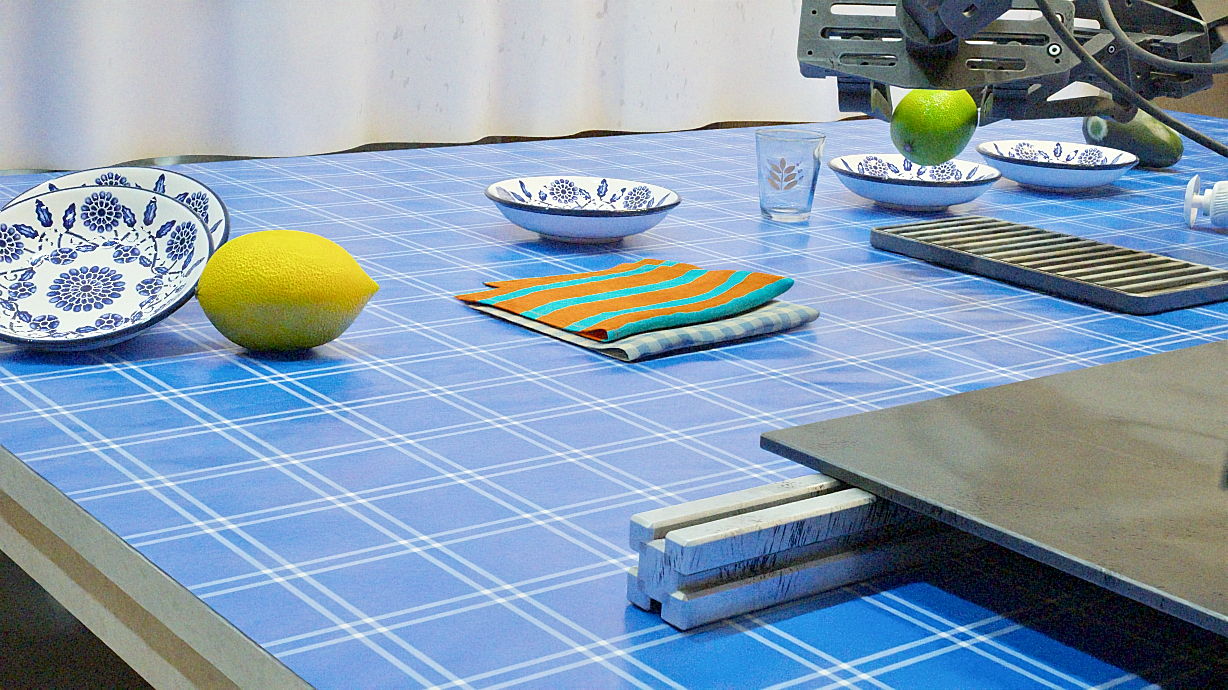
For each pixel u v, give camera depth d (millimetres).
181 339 874
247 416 759
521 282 1014
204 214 959
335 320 849
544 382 829
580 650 547
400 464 708
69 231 908
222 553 610
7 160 1305
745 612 578
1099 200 1386
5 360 825
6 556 1584
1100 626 582
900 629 573
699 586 568
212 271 839
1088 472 619
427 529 640
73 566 690
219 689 594
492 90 1563
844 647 558
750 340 921
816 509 588
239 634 552
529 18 1554
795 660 547
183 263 886
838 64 1007
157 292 877
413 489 680
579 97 1607
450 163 1420
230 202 1221
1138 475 618
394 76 1499
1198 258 1181
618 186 1209
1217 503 593
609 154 1501
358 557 612
